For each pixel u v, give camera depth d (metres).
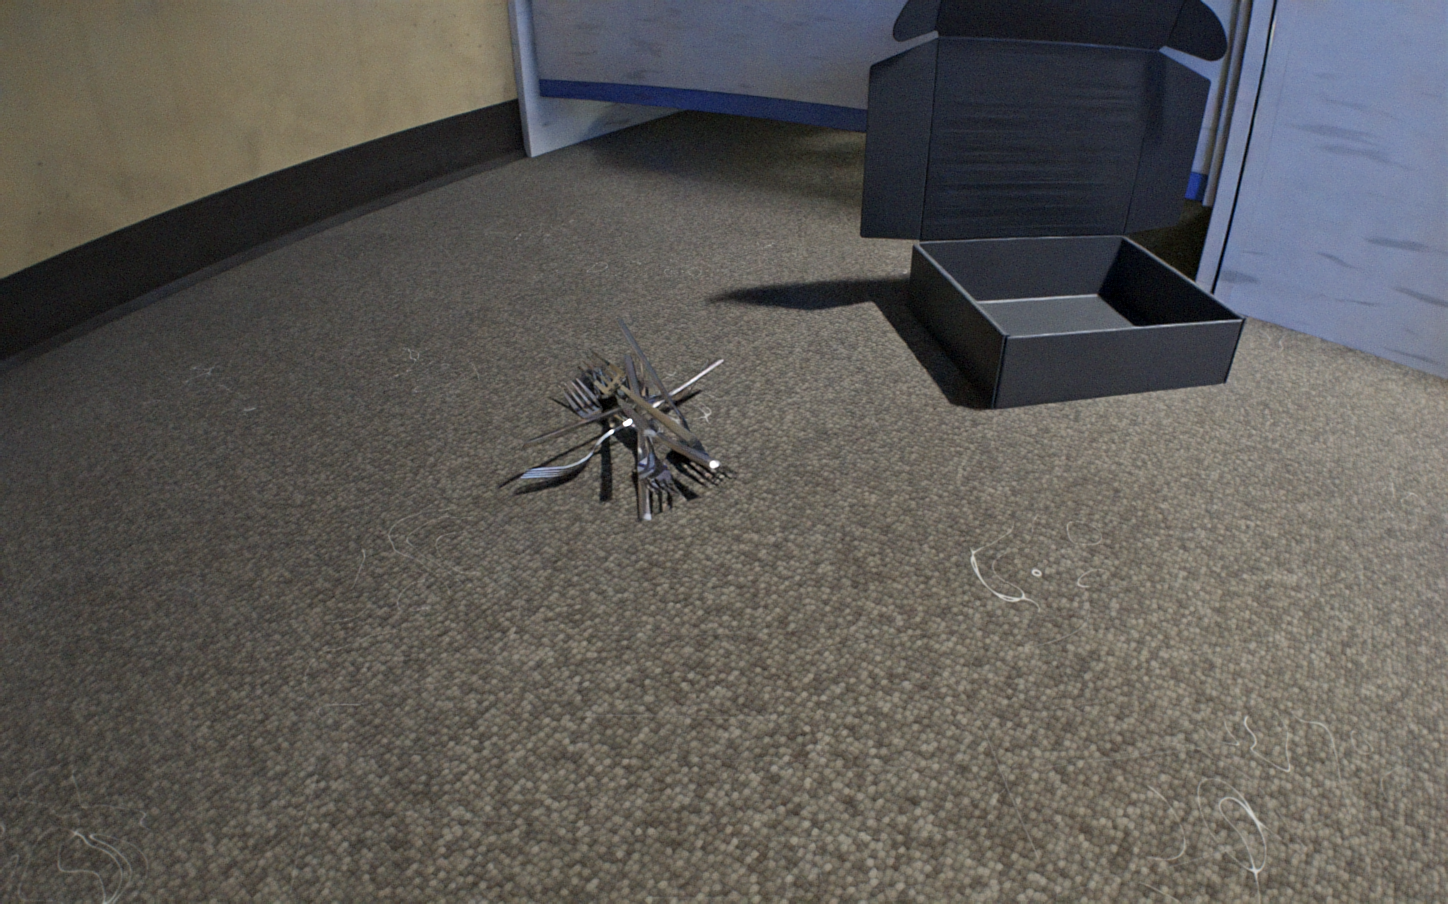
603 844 0.325
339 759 0.357
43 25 0.648
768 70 0.991
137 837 0.309
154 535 0.497
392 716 0.380
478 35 1.132
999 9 0.591
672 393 0.590
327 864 0.309
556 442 0.583
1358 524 0.475
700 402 0.624
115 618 0.429
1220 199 0.717
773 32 0.958
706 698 0.392
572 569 0.472
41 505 0.525
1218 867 0.294
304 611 0.441
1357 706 0.353
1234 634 0.405
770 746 0.367
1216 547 0.466
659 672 0.407
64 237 0.749
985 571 0.461
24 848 0.294
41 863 0.289
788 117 1.008
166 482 0.550
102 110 0.737
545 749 0.367
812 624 0.432
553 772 0.356
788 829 0.330
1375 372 0.652
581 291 0.808
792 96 0.990
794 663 0.410
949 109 0.648
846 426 0.592
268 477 0.553
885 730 0.372
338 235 1.011
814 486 0.534
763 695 0.393
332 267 0.910
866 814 0.334
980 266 0.746
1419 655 0.375
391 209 1.092
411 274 0.872
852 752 0.363
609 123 1.405
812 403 0.619
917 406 0.613
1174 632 0.411
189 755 0.351
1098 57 0.634
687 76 1.067
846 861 0.316
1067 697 0.381
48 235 0.732
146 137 0.792
